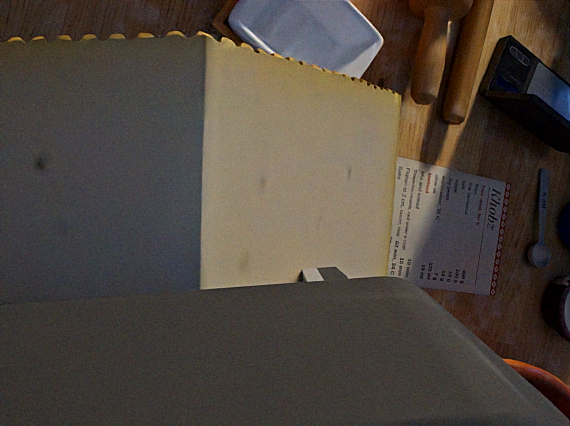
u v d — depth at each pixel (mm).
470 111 543
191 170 74
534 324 596
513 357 585
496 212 563
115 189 80
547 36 582
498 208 564
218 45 72
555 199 599
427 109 522
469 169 547
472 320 558
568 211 591
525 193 580
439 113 528
